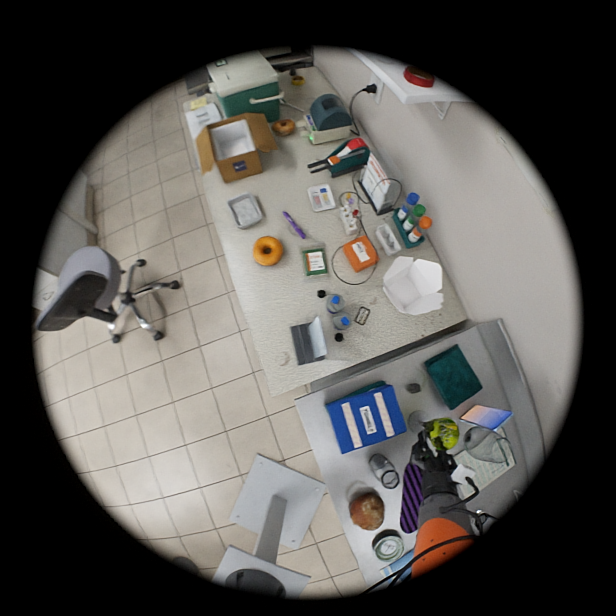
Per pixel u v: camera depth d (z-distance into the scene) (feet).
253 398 5.178
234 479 4.862
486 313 2.308
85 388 5.230
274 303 2.648
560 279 1.418
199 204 6.095
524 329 1.900
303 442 4.999
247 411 5.128
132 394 5.207
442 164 2.118
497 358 2.279
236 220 2.764
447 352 2.359
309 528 4.656
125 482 4.822
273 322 2.608
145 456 4.945
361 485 2.173
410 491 2.139
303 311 2.627
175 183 6.248
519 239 1.663
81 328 5.513
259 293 2.671
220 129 2.798
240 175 2.903
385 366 2.379
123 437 5.022
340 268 2.715
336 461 2.219
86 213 5.781
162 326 5.496
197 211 6.055
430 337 3.586
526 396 2.010
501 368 2.260
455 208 2.203
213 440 5.018
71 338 5.468
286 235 2.799
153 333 5.222
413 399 2.316
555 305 1.528
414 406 2.304
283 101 3.207
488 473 2.146
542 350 1.762
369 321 2.599
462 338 2.421
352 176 2.947
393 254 2.740
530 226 1.524
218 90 2.449
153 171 6.360
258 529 4.619
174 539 4.579
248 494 4.765
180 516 4.696
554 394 1.712
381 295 2.651
